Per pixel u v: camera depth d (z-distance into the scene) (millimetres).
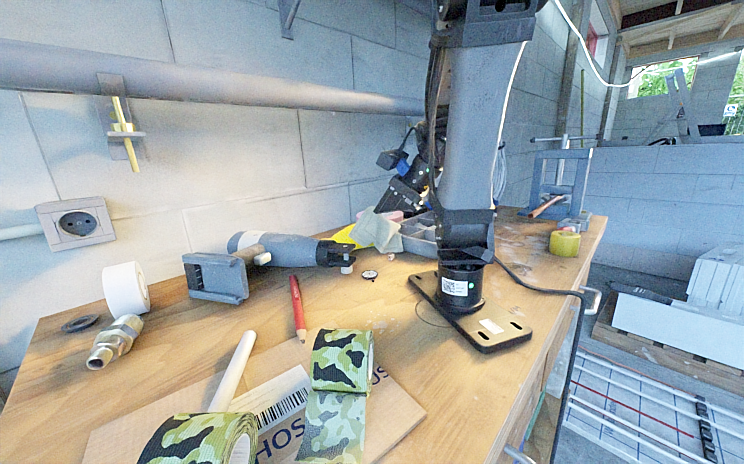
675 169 1920
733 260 1238
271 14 581
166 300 444
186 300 440
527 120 1878
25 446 224
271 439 214
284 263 517
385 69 845
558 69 2212
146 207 486
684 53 5134
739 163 1722
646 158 2009
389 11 816
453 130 286
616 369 1246
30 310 408
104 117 426
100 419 244
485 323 326
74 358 323
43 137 390
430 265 519
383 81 848
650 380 1199
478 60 242
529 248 574
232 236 556
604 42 3726
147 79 371
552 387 923
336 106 608
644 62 5516
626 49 5200
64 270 427
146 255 497
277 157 644
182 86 401
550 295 398
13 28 357
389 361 292
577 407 1059
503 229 706
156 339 349
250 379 272
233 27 535
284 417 231
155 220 498
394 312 378
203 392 260
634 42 5350
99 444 217
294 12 571
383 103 698
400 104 745
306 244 505
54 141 398
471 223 333
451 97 285
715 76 4947
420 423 225
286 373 277
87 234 413
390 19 824
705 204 1860
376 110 700
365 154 845
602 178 2213
